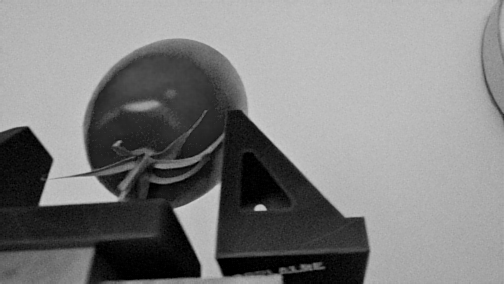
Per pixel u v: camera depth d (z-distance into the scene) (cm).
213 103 12.9
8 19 48.1
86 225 7.0
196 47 14.7
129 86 12.2
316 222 9.3
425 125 37.2
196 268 8.6
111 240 6.8
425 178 36.3
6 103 45.8
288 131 39.4
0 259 7.1
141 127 12.0
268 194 11.5
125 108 11.9
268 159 10.7
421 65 38.4
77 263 6.8
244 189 10.9
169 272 7.7
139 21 44.8
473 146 36.1
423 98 37.8
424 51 38.6
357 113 38.6
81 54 45.3
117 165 12.2
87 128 12.5
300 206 9.6
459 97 37.2
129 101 11.9
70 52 45.6
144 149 12.3
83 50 45.4
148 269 7.6
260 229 9.4
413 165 36.7
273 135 39.6
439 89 37.7
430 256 35.0
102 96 12.5
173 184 12.9
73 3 46.9
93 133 12.3
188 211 39.5
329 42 40.5
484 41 36.1
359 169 37.5
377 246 35.9
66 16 46.7
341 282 10.0
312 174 38.2
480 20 38.3
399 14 39.8
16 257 7.1
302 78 40.2
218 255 9.1
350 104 38.8
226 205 9.9
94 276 6.9
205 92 12.9
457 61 37.9
